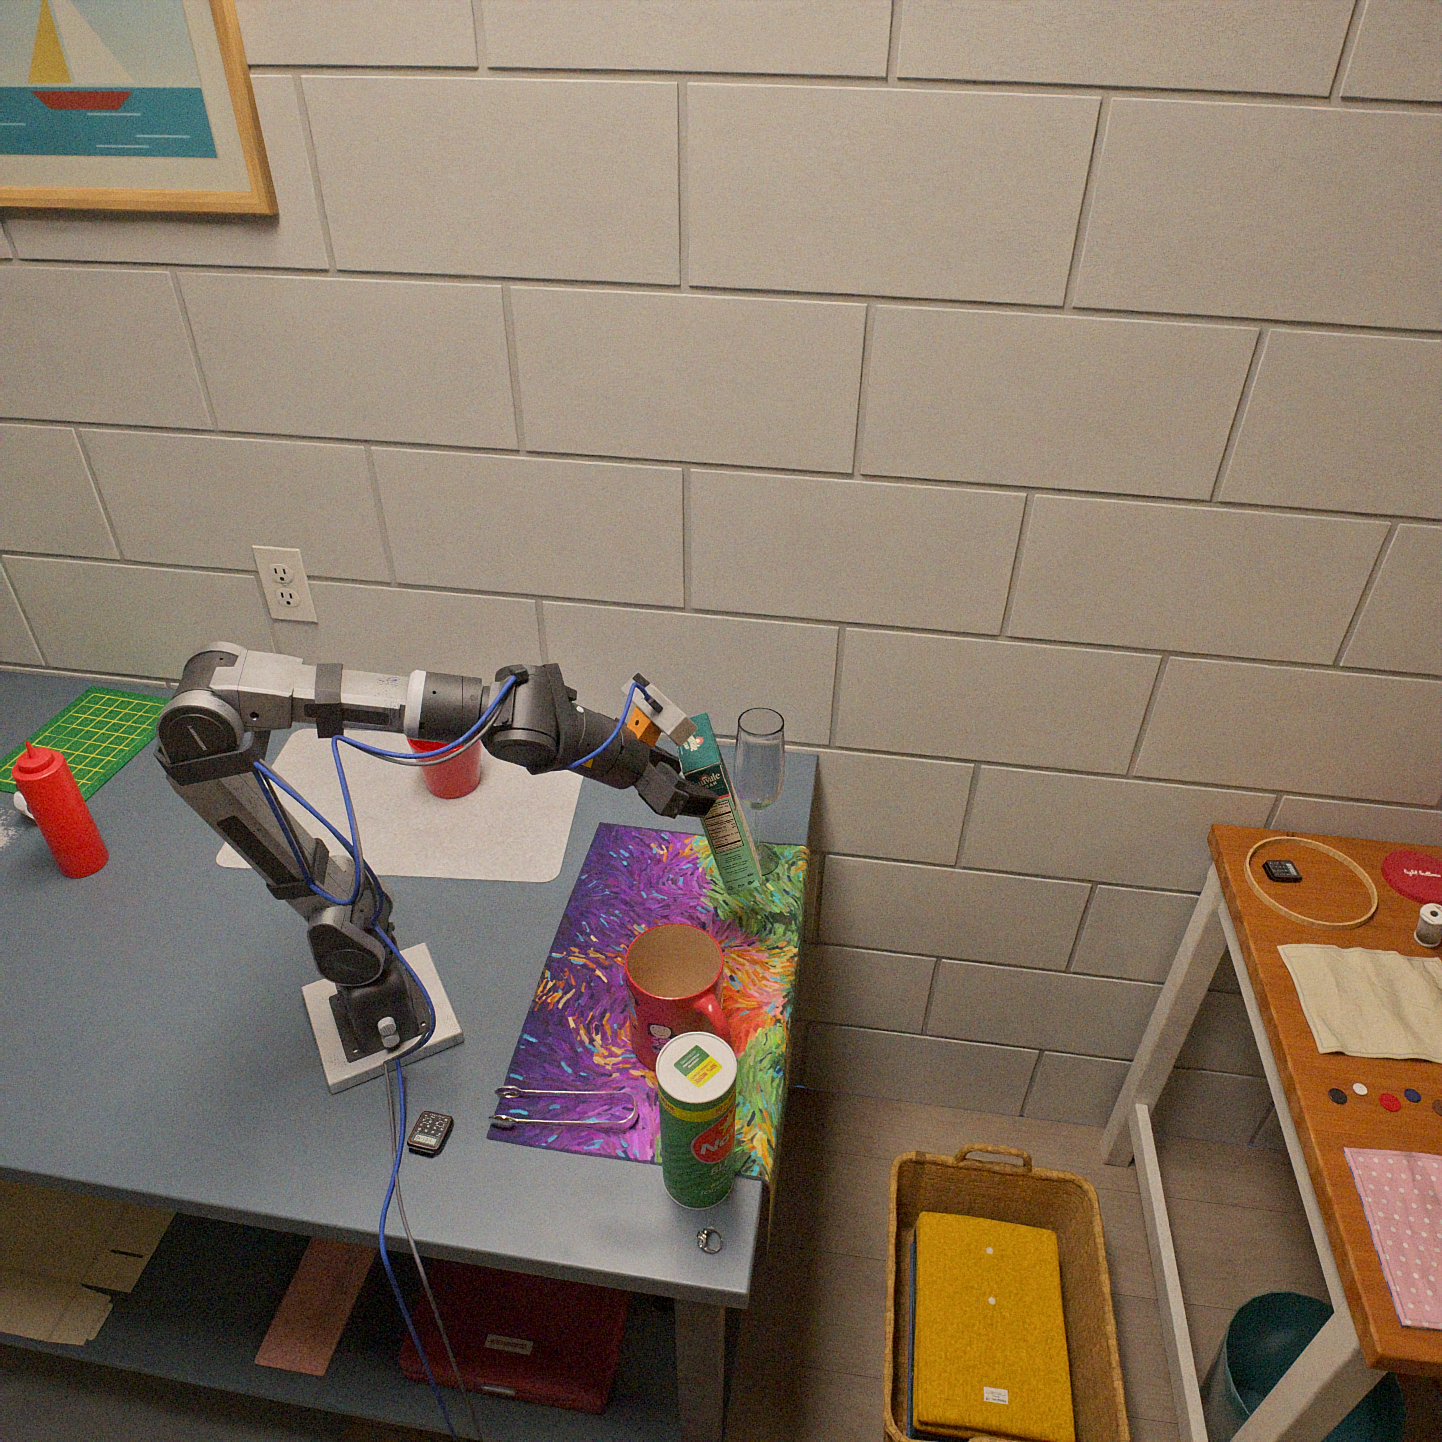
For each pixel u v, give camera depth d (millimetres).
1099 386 1130
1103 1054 1774
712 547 1317
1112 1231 1736
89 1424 1483
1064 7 937
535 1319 1342
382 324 1210
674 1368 1345
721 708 1463
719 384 1193
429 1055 1073
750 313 1141
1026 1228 1610
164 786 1406
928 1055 1844
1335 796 1400
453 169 1098
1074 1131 1885
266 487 1363
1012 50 963
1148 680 1335
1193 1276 1676
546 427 1255
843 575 1313
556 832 1340
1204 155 988
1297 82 942
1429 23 901
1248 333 1075
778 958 1178
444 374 1235
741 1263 907
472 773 1377
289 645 1513
